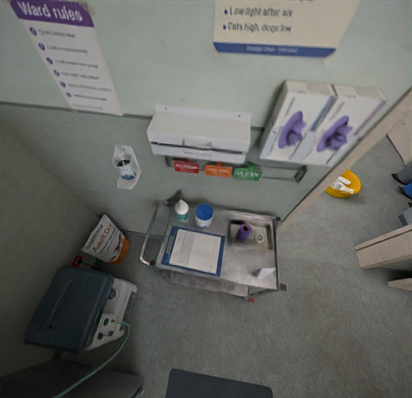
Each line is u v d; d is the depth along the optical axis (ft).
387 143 9.020
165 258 3.189
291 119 1.771
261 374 4.420
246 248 3.199
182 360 4.538
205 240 3.372
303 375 4.420
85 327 3.033
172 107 2.059
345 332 4.889
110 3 1.407
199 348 4.668
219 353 4.620
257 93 1.811
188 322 4.962
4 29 1.655
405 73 1.512
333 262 5.876
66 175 3.636
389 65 1.483
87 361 4.504
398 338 4.835
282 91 1.714
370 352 4.671
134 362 4.506
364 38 1.371
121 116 2.267
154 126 1.978
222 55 1.587
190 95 1.924
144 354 4.590
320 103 1.592
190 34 1.497
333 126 1.767
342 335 4.853
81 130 2.560
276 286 2.981
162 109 2.097
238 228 3.519
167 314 5.054
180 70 1.735
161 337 4.779
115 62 1.756
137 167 3.068
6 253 3.008
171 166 2.766
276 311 5.127
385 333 4.889
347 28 1.339
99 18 1.493
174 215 3.656
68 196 4.168
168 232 3.460
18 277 3.258
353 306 5.219
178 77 1.790
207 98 1.925
